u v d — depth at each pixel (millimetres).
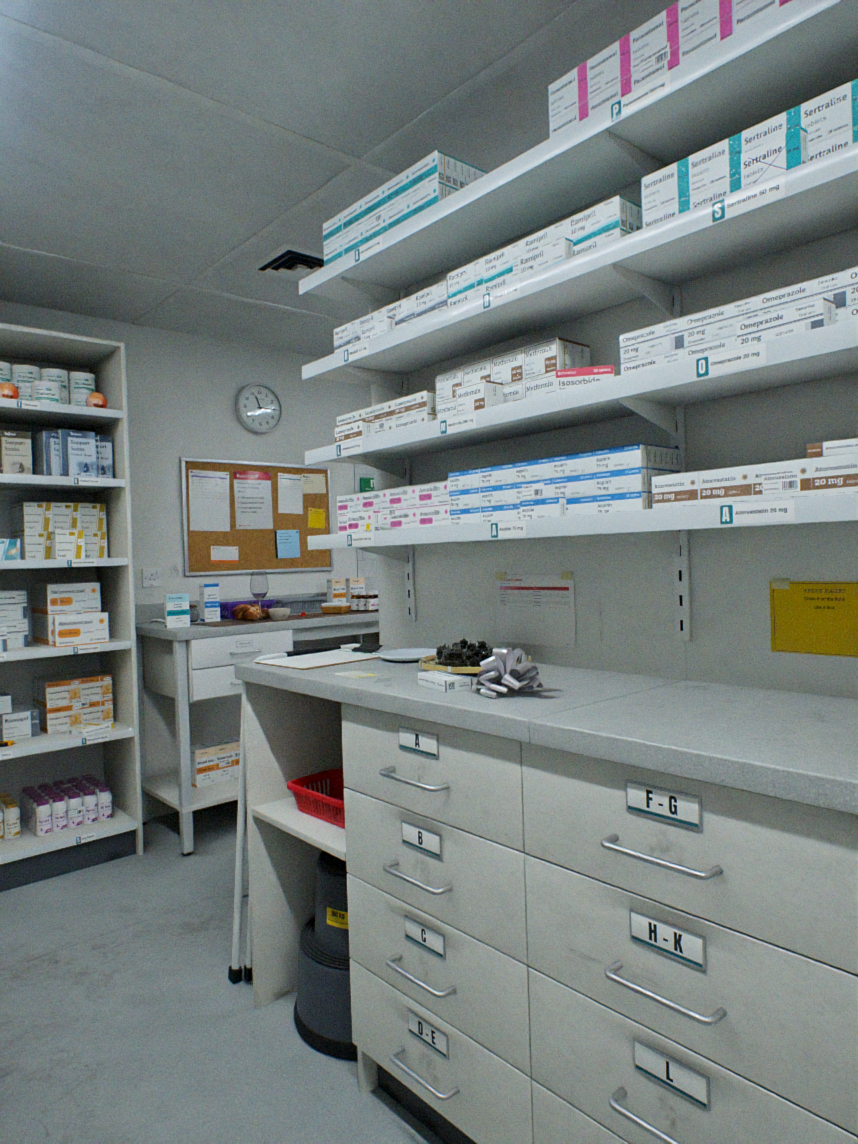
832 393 1286
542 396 1454
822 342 1064
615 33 1636
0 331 2793
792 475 1191
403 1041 1500
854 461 1122
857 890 853
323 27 1588
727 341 1277
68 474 2926
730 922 970
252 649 3209
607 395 1341
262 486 3901
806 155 1104
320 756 2115
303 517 4064
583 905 1149
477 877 1324
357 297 2178
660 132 1368
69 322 3300
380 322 1882
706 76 1210
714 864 984
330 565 4175
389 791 1510
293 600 3775
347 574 4263
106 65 1679
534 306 1584
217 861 2971
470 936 1347
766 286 1366
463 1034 1366
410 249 1851
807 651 1329
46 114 1861
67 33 1582
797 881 903
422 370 2092
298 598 3981
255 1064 1761
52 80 1732
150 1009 1993
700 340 1314
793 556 1344
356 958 1617
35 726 2974
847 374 1268
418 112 1903
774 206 1154
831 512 1062
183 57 1668
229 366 3801
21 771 3142
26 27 1554
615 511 1435
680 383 1232
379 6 1533
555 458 1539
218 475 3741
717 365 1183
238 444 3828
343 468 4255
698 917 1008
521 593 1836
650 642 1571
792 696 1307
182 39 1611
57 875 2879
